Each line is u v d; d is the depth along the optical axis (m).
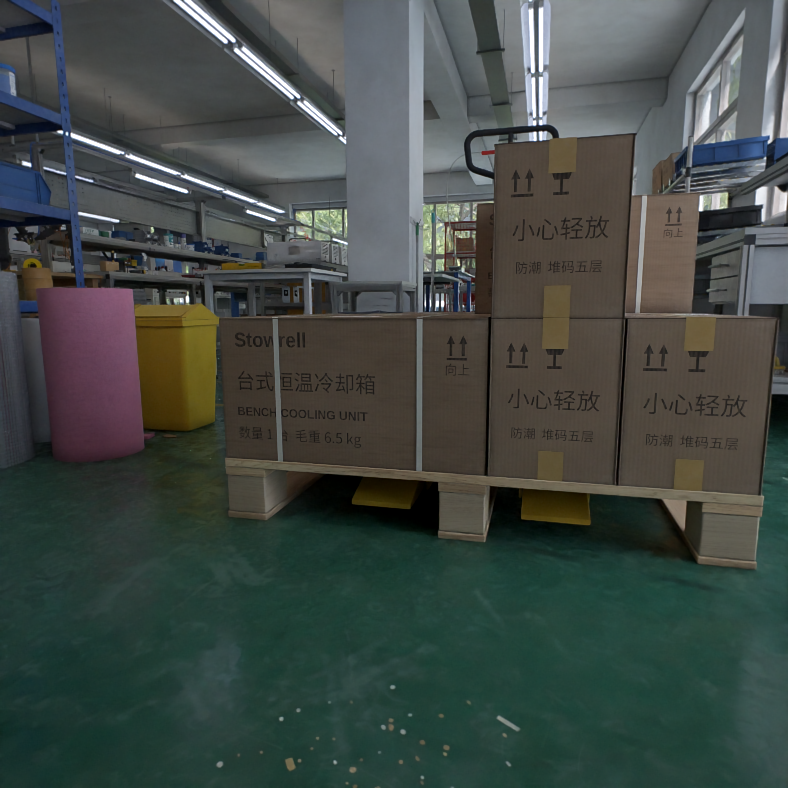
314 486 1.526
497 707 0.681
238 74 6.764
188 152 10.147
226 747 0.622
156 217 6.293
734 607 0.904
